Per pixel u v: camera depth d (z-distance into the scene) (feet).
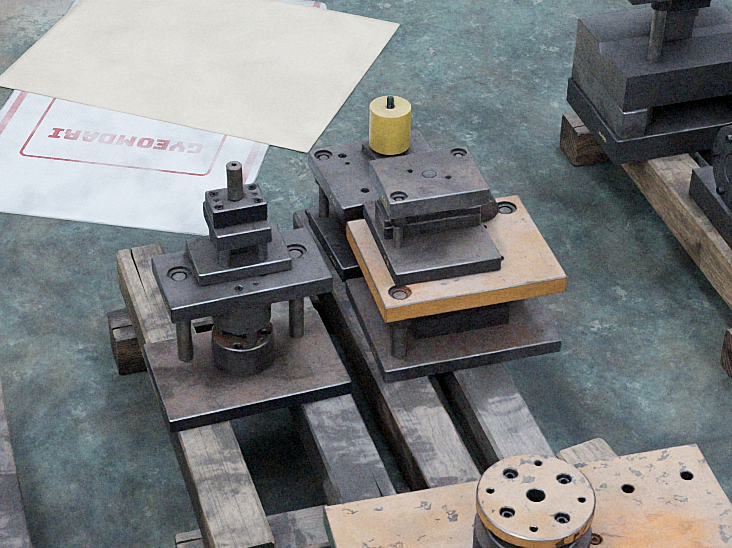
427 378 6.919
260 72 9.764
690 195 8.005
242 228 6.486
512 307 7.190
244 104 9.476
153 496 6.990
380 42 10.070
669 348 7.791
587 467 5.833
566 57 9.960
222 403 6.680
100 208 8.655
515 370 7.656
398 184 6.780
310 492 7.015
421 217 6.871
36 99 9.517
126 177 8.887
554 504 5.283
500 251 6.957
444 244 6.875
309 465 7.145
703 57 8.072
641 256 8.367
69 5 10.433
